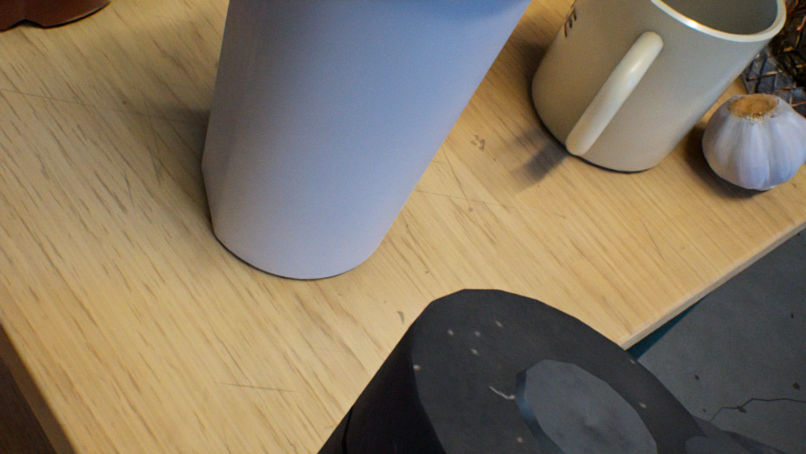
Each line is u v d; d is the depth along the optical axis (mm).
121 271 335
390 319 359
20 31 386
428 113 283
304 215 319
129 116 377
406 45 252
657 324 417
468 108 443
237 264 352
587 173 442
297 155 295
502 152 432
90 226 342
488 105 448
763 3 415
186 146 378
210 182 353
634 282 410
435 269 380
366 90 267
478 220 403
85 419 300
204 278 344
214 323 335
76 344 314
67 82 378
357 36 251
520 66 473
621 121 419
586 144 390
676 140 436
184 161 373
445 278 379
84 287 327
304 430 321
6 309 314
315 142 288
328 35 254
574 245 412
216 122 335
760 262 1555
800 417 1384
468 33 255
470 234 397
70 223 340
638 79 371
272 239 334
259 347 335
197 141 381
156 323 328
